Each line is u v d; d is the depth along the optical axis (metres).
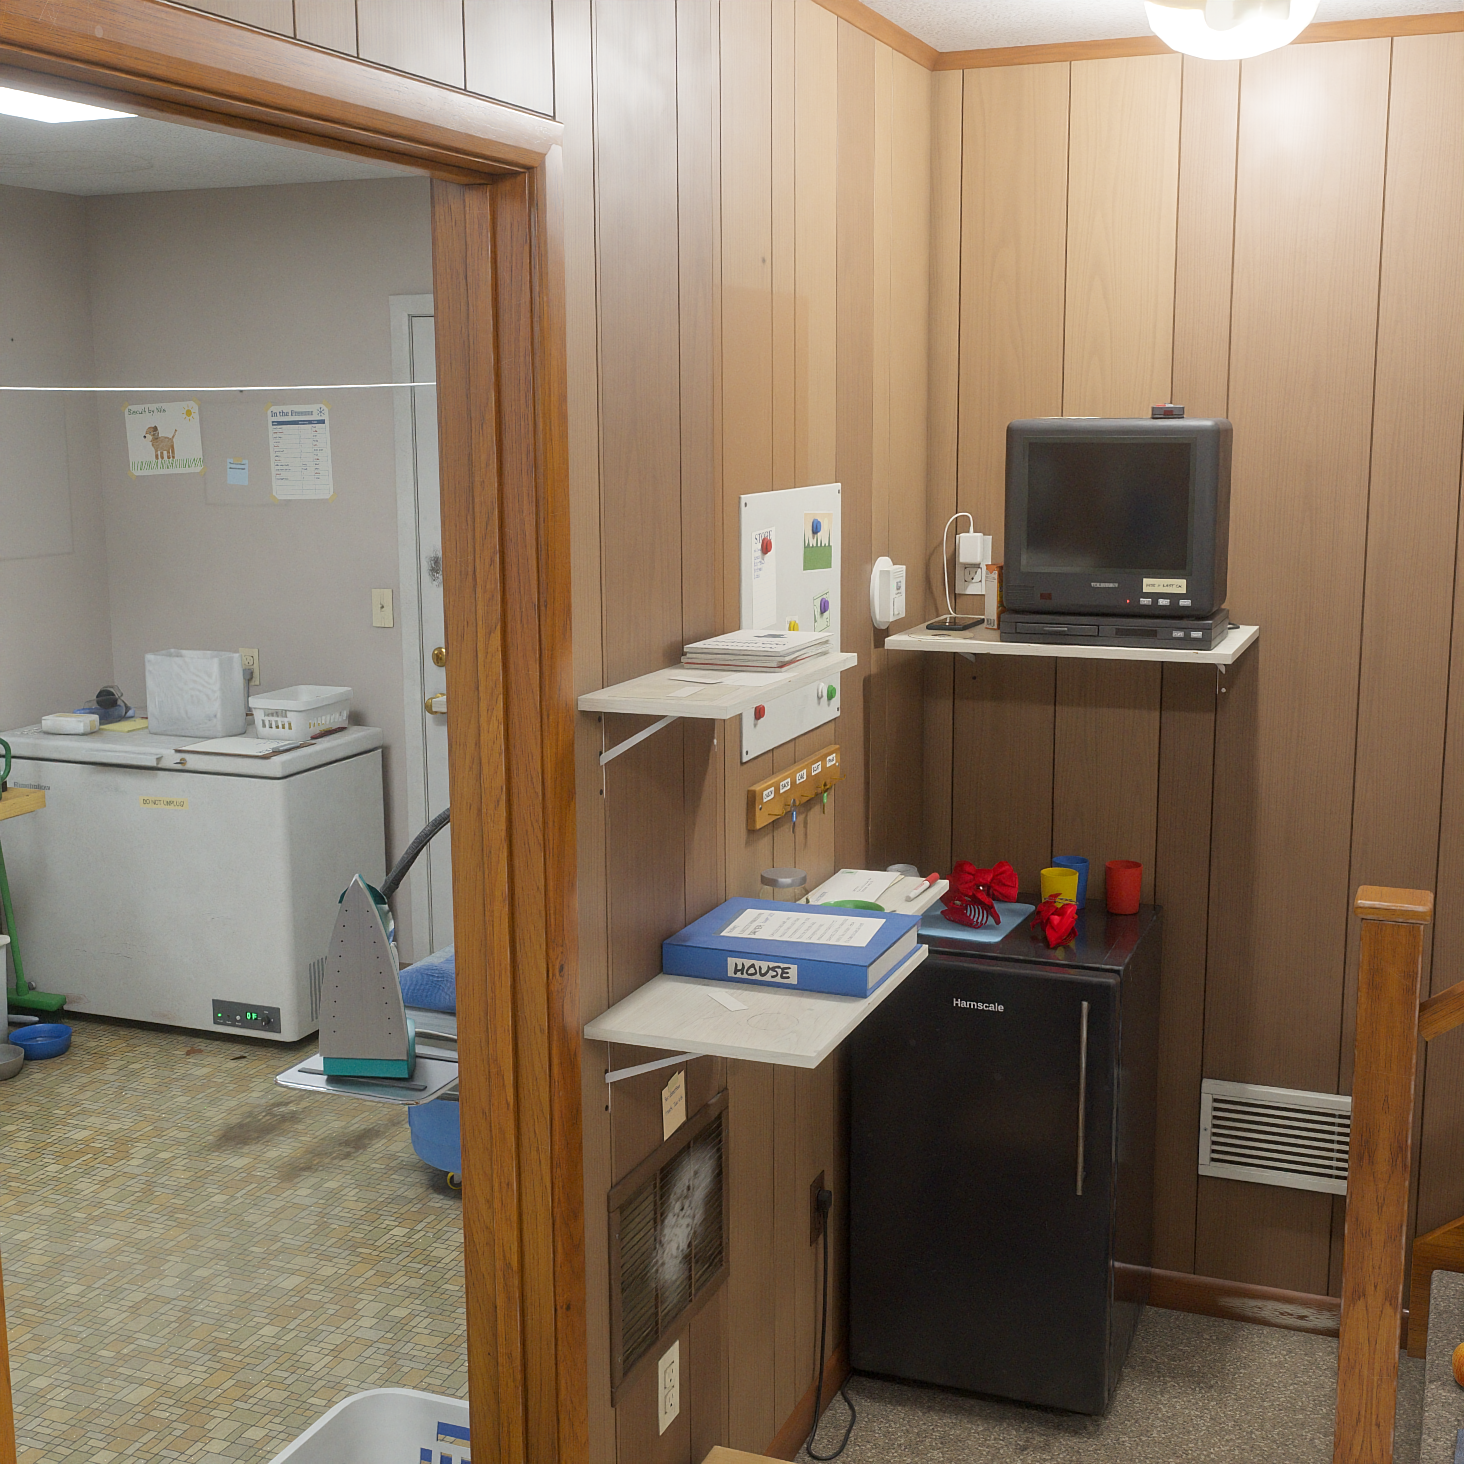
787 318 2.880
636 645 2.430
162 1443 3.270
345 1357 3.562
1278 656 3.454
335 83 1.714
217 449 5.708
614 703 2.261
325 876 5.319
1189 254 3.400
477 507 2.169
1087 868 3.539
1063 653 3.193
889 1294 3.372
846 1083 3.391
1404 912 2.494
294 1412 3.368
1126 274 3.448
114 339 5.787
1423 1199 3.512
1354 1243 2.600
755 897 2.896
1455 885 3.401
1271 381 3.382
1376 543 3.358
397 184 5.332
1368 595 3.377
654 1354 2.606
